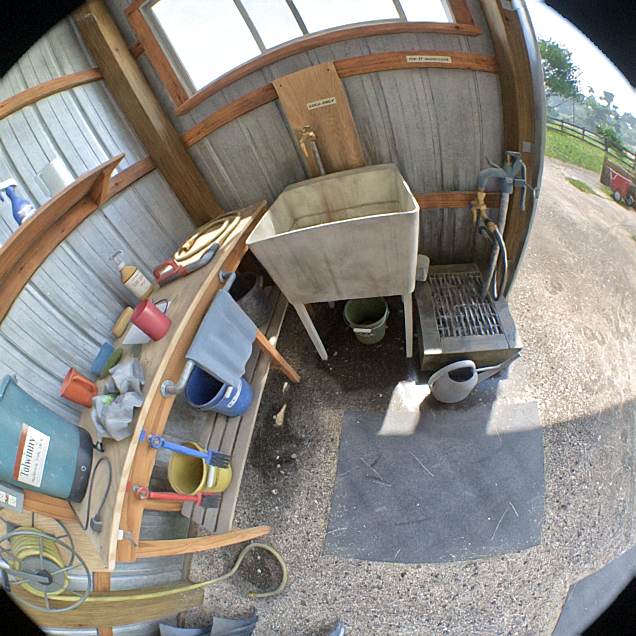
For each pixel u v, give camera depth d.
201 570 0.718
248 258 1.458
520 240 0.793
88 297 0.615
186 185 0.924
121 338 0.673
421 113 0.614
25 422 0.197
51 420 0.289
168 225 1.004
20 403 0.202
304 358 1.406
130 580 0.386
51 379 0.446
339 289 0.816
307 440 1.092
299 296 0.885
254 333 0.767
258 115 0.735
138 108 0.496
